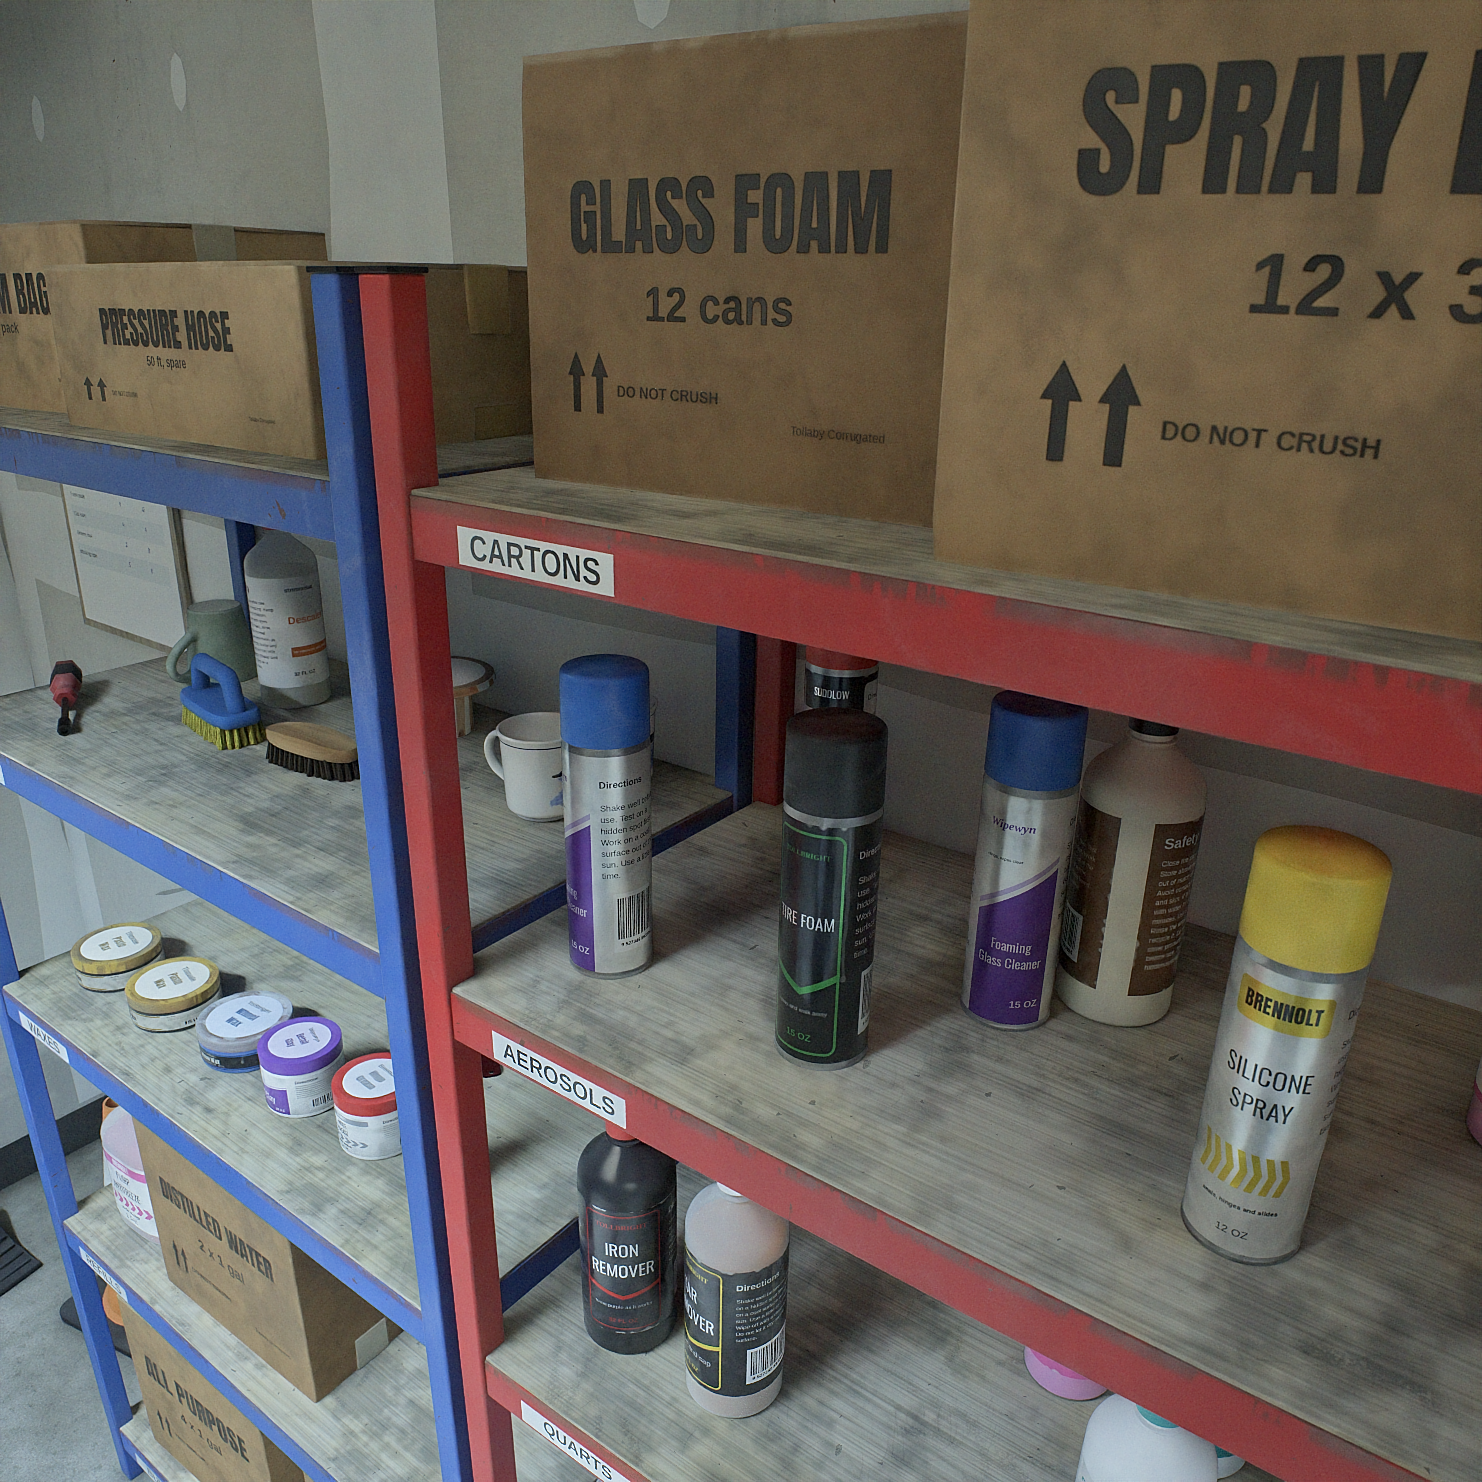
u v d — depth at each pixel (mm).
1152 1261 639
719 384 702
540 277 749
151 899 2253
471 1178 945
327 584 1610
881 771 732
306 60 1349
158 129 1557
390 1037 941
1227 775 946
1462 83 411
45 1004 1491
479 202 1251
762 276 666
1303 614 495
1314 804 912
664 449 737
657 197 686
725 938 954
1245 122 451
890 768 1141
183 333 917
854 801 724
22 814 2337
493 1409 1041
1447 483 452
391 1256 1119
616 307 725
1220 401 487
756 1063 800
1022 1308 632
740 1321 920
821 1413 969
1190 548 511
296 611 1400
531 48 1153
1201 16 448
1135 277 490
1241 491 493
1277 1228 627
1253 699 470
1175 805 781
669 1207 985
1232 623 478
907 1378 1003
